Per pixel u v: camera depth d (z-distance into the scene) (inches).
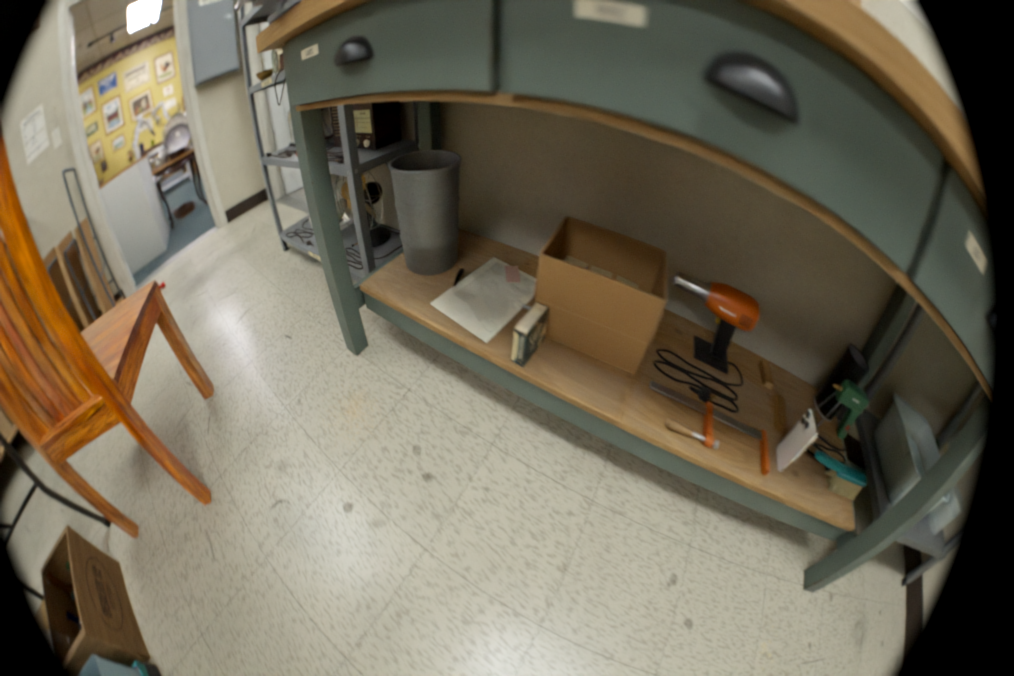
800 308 23.71
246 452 28.41
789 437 18.06
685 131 8.99
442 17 11.42
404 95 15.56
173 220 89.53
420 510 26.59
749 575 18.37
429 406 35.01
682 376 26.78
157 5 59.16
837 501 13.83
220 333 42.00
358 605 19.75
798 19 3.75
